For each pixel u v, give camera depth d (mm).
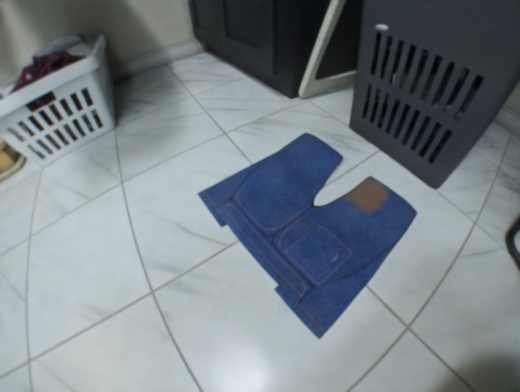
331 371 248
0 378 141
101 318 258
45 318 229
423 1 280
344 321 298
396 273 350
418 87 385
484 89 281
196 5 816
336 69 759
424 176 482
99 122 605
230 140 568
